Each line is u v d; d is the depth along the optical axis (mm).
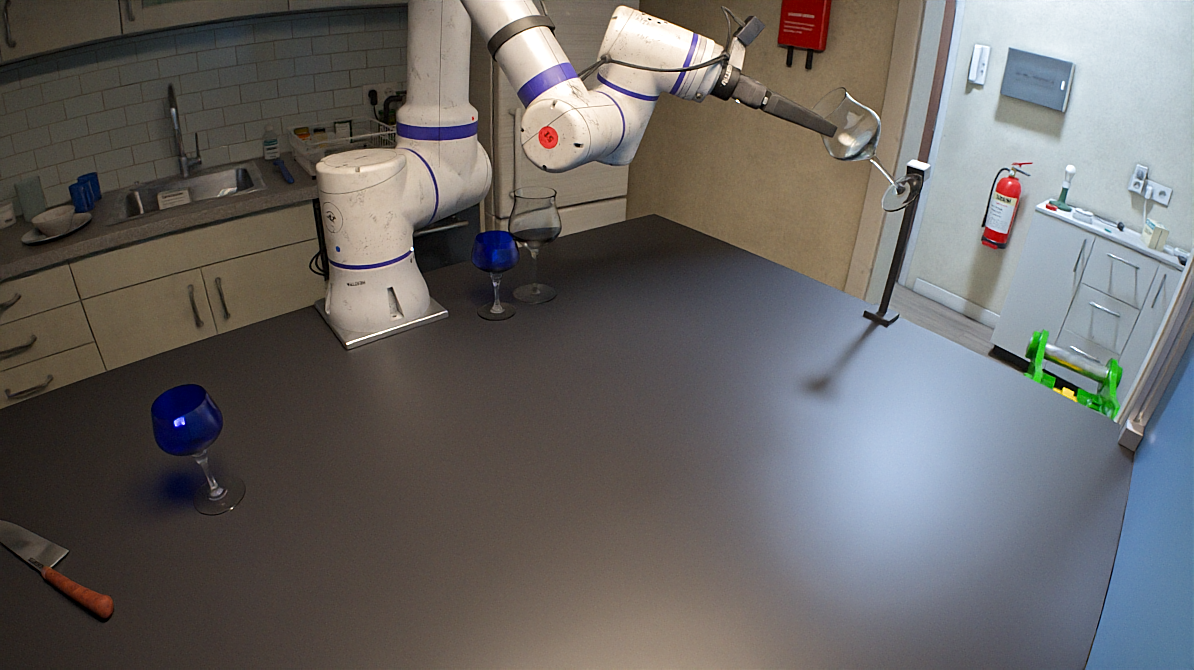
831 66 1738
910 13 1449
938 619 534
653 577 595
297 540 595
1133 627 390
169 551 548
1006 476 731
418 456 739
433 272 1235
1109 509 657
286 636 487
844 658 502
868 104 1679
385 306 977
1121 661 370
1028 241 2436
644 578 593
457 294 1149
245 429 750
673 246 1429
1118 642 405
